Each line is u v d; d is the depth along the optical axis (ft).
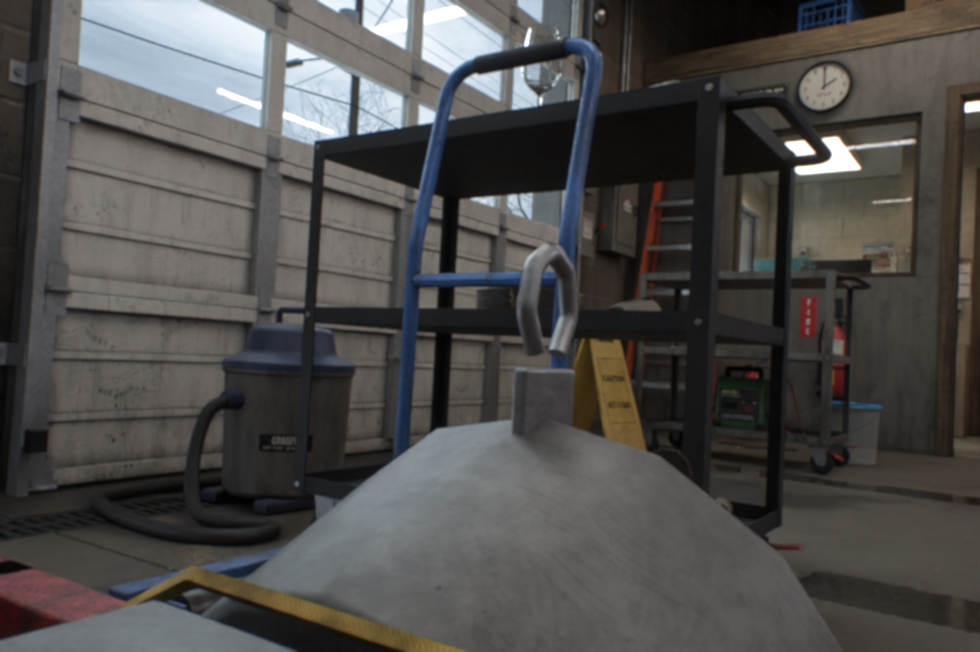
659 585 0.950
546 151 5.170
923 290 15.268
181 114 8.281
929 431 15.072
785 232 5.344
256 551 5.465
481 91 12.841
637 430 11.315
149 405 8.168
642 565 0.967
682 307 17.959
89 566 4.941
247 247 9.147
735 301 17.286
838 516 8.015
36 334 6.978
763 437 11.632
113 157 7.792
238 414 6.835
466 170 5.822
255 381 6.766
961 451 16.179
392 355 11.186
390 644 0.799
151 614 0.886
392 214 11.244
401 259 11.265
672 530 1.030
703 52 18.004
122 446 7.937
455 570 0.913
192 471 6.336
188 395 8.546
